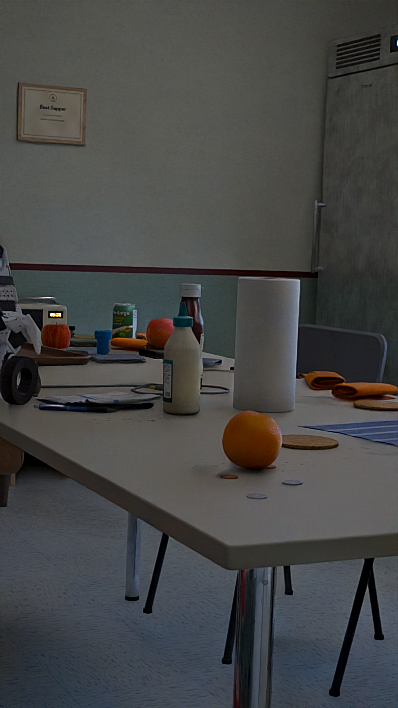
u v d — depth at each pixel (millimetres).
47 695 2695
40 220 5308
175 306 5626
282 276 5853
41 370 2574
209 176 5635
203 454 1619
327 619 3327
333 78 5611
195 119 5576
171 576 3697
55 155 5308
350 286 5481
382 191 5243
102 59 5356
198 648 3048
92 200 5402
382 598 3549
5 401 2016
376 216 5286
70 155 5337
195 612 3345
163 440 1722
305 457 1627
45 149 5286
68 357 2682
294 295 2054
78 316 5428
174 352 1967
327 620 3318
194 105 5567
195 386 1980
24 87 5201
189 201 5604
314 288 5936
